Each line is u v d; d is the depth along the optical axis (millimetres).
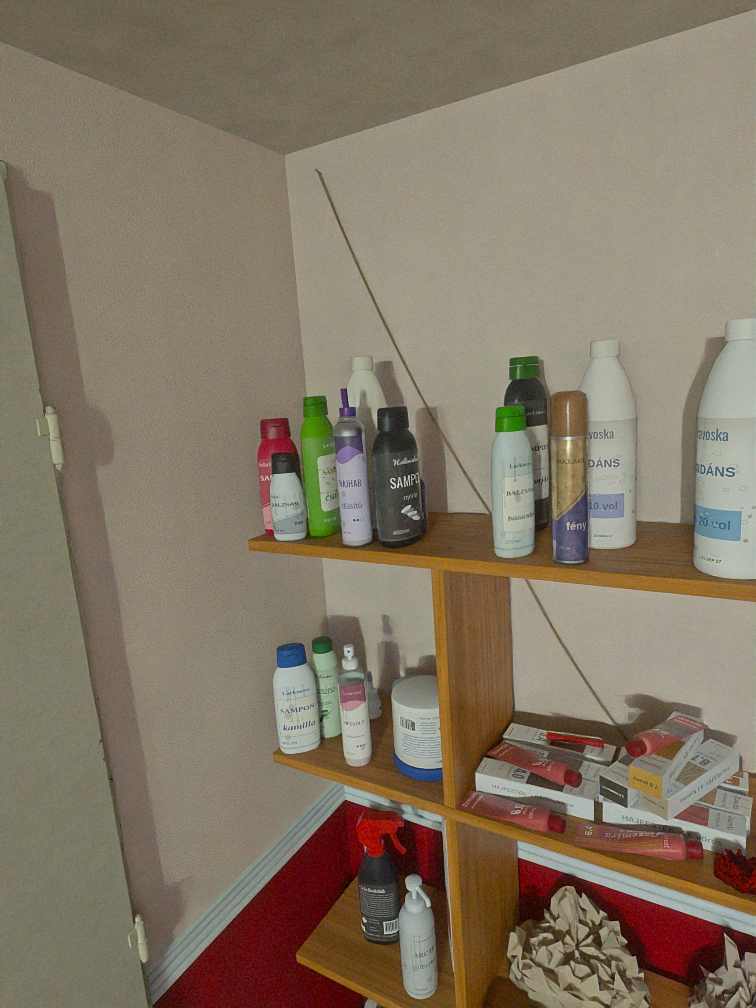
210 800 1050
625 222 885
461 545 886
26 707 732
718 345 859
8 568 709
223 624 1058
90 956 821
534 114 916
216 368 1021
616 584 726
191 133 957
